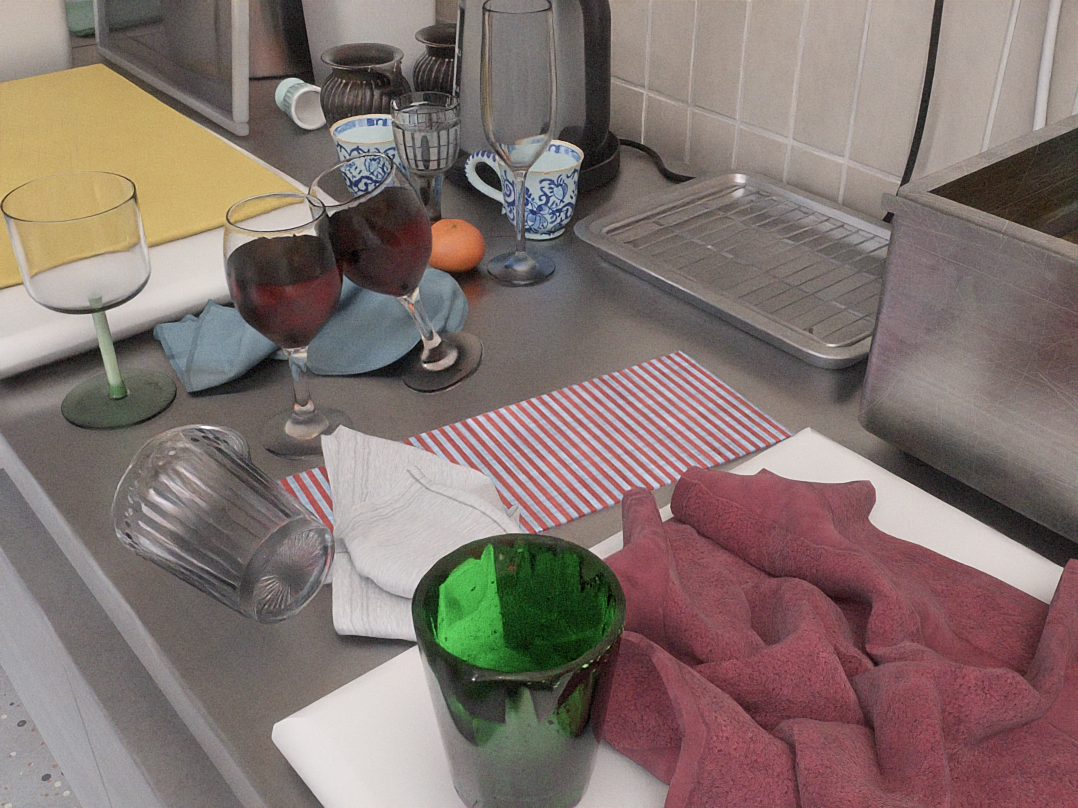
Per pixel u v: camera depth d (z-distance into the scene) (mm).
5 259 889
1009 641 545
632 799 476
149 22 1616
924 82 910
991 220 604
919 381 672
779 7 1033
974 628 552
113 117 1163
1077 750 490
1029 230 594
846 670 517
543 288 925
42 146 1095
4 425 764
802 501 574
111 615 654
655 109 1205
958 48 910
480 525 628
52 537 765
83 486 707
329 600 621
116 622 649
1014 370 619
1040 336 599
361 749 498
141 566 645
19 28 1289
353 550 621
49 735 1335
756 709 496
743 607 537
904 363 676
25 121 1154
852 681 503
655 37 1168
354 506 659
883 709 468
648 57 1188
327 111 1144
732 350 841
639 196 1081
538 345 849
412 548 616
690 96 1161
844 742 461
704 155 1173
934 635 533
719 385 797
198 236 941
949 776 439
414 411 775
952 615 559
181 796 591
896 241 650
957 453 669
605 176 1101
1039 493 634
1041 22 851
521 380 808
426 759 494
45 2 1293
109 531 671
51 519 701
